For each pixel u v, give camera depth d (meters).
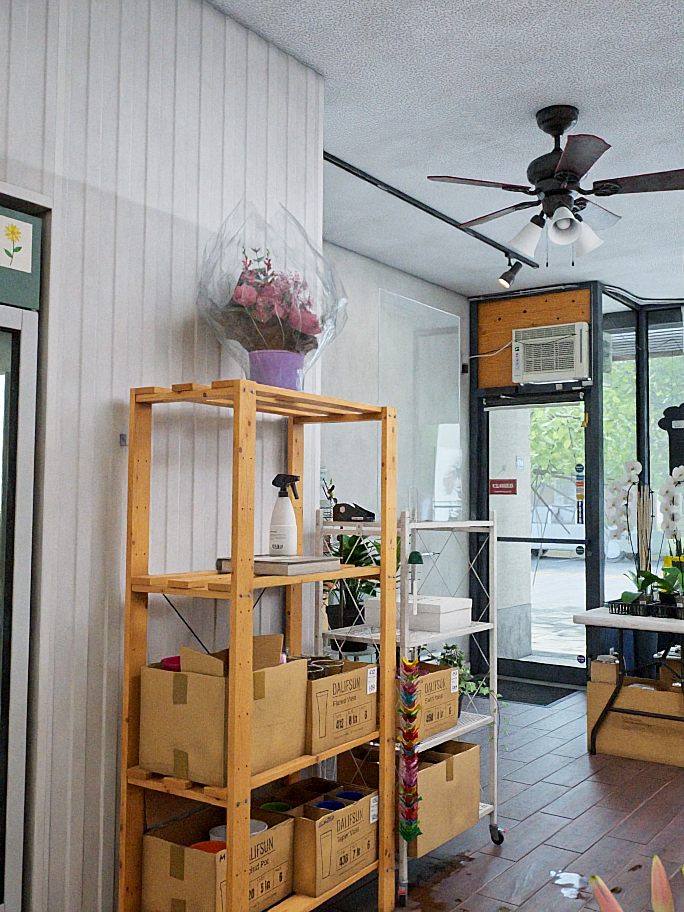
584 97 3.597
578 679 6.498
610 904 1.671
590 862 3.314
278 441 3.176
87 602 2.486
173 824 2.603
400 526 3.058
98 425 2.540
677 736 4.554
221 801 2.291
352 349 5.807
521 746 4.900
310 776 3.265
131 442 2.534
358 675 2.822
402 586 3.012
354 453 5.795
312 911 2.897
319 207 3.396
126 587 2.514
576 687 6.460
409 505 3.046
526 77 3.433
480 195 4.752
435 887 3.084
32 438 2.365
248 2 2.935
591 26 3.063
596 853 3.400
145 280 2.688
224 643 2.920
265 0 2.922
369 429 5.941
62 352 2.442
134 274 2.662
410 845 2.974
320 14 3.003
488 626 3.488
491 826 3.480
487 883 3.126
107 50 2.602
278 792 2.900
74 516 2.466
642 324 7.298
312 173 3.368
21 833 2.307
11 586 2.309
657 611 4.715
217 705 2.338
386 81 3.476
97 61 2.564
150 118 2.721
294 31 3.113
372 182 4.532
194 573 2.642
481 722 3.420
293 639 3.134
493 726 3.504
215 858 2.367
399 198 4.749
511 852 3.402
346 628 3.374
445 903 2.961
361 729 2.829
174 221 2.790
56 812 2.394
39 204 2.394
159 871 2.469
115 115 2.620
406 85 3.508
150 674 2.470
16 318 2.336
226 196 2.984
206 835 2.722
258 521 3.079
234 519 2.313
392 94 3.587
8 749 2.288
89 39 2.546
